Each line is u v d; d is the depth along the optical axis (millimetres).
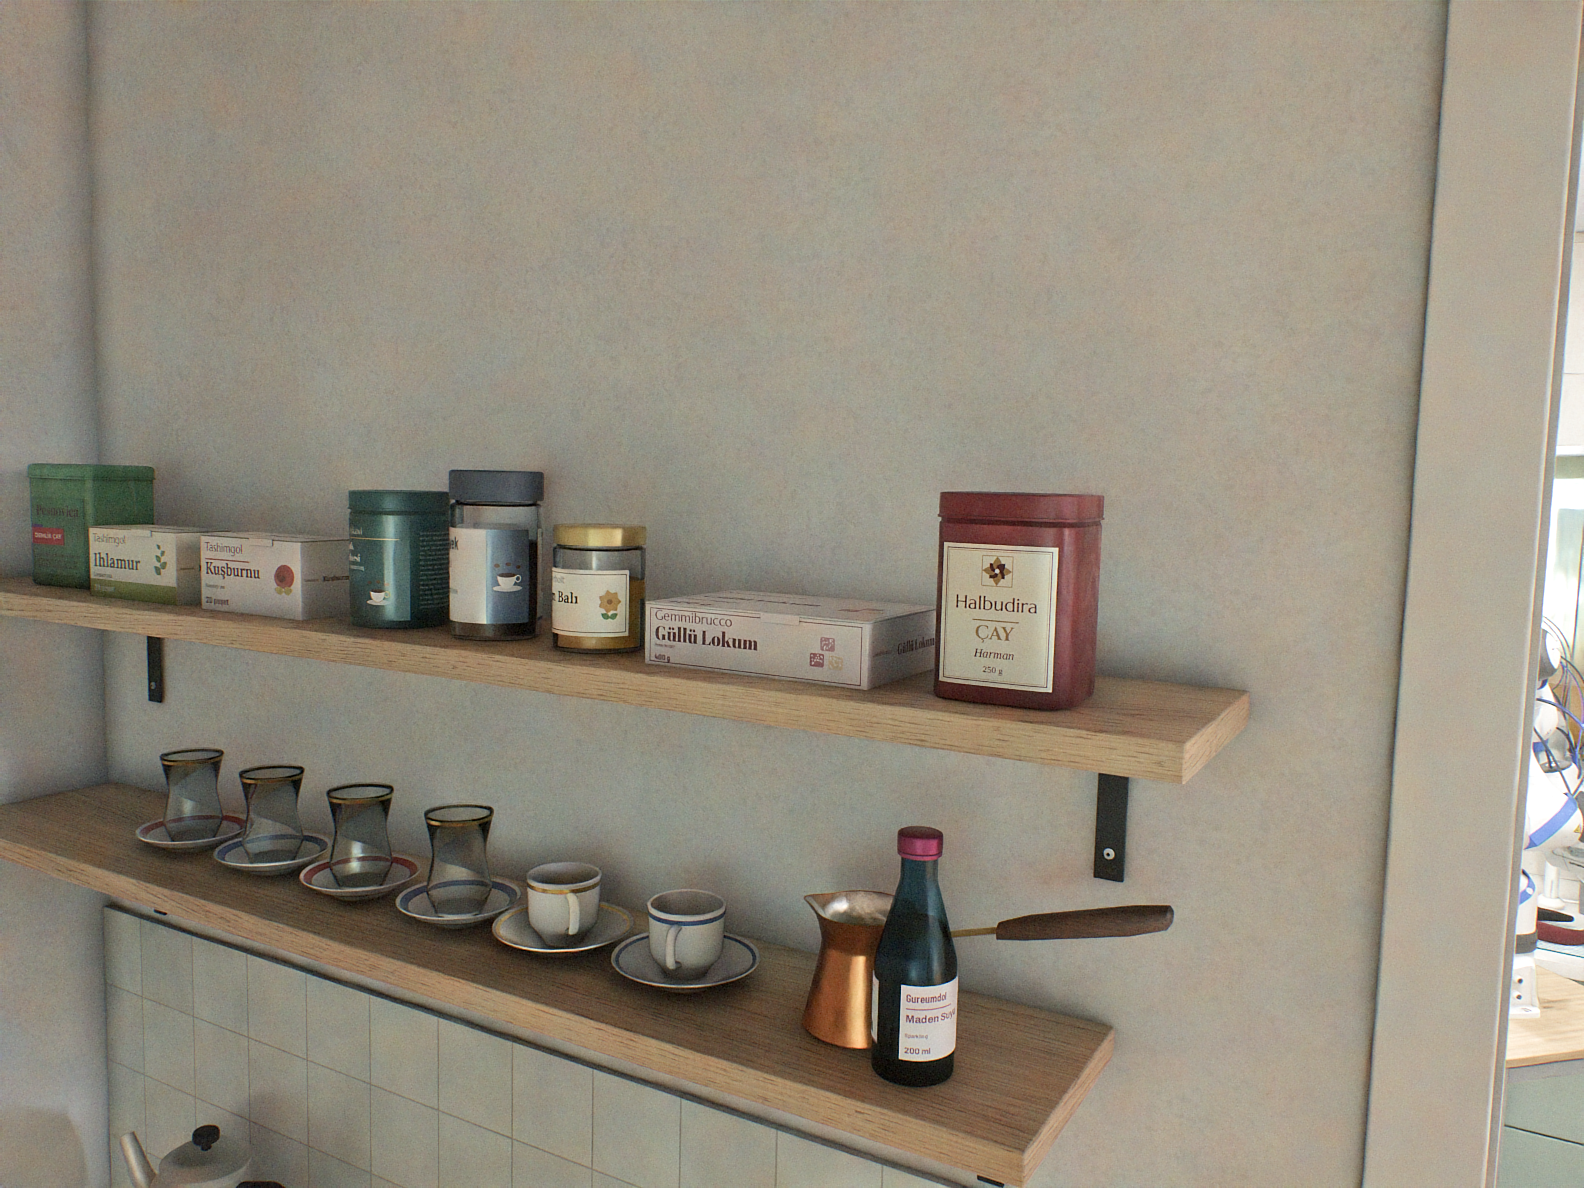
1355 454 804
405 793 1270
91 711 1511
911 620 863
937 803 971
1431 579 775
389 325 1234
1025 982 944
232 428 1367
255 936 1086
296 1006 1363
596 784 1142
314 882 1137
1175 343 856
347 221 1253
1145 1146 907
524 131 1130
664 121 1053
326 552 1107
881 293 964
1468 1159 787
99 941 1540
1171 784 878
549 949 1015
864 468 982
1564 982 2361
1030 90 894
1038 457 910
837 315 984
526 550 991
